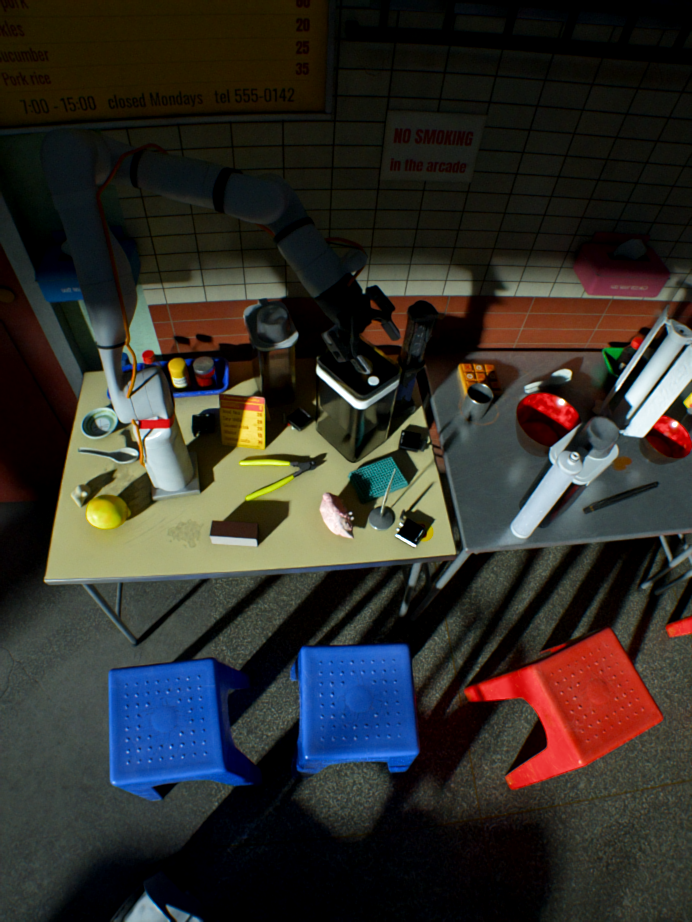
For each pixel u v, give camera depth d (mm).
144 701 1183
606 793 1487
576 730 1187
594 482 1278
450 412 1376
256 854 1367
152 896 970
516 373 1467
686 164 1072
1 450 1657
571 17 800
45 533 1886
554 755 1238
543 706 1246
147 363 1276
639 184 1111
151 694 1193
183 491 1189
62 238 1096
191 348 1435
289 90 899
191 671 1231
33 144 921
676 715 1622
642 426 1190
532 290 1366
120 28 781
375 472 1238
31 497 1933
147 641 1696
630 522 1218
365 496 1201
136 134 936
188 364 1386
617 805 1468
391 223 1169
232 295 1299
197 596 1796
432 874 1358
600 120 984
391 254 1241
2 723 1509
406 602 1609
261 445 1276
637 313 1461
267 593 1817
